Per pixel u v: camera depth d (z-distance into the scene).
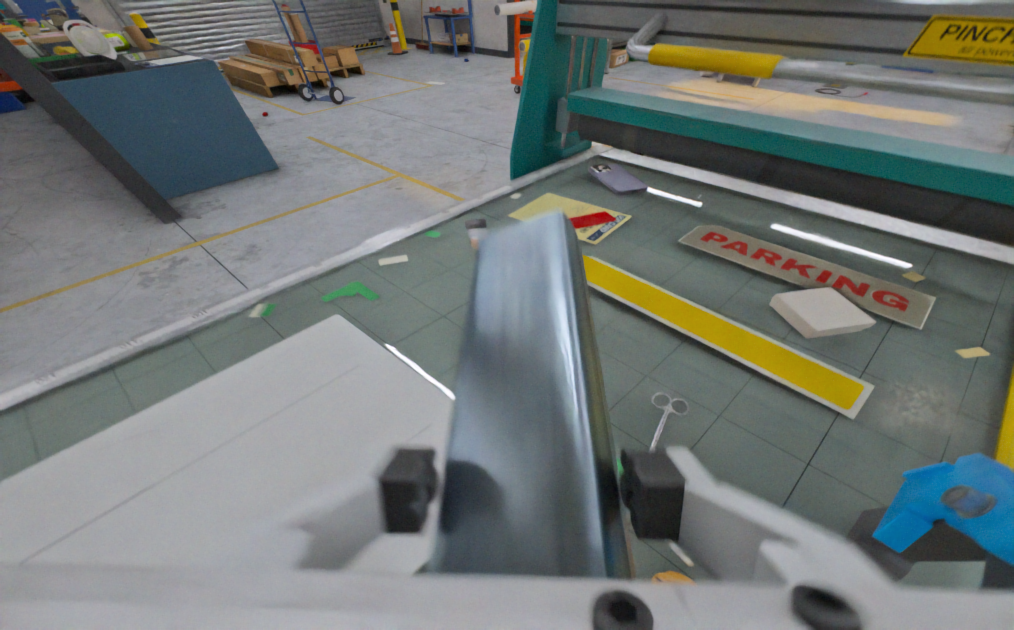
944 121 3.442
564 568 0.071
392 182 2.815
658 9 0.653
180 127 2.506
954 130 3.278
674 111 0.735
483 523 0.084
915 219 0.621
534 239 0.149
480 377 0.113
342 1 6.118
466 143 3.347
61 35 2.879
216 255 2.180
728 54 0.558
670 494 0.076
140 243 2.293
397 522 0.081
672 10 0.641
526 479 0.086
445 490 0.093
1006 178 0.511
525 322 0.120
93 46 2.387
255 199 2.673
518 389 0.104
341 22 6.288
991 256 0.659
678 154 0.788
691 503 0.074
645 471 0.080
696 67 0.593
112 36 2.660
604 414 0.104
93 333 1.745
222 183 2.869
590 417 0.092
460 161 3.064
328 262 0.695
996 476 0.248
